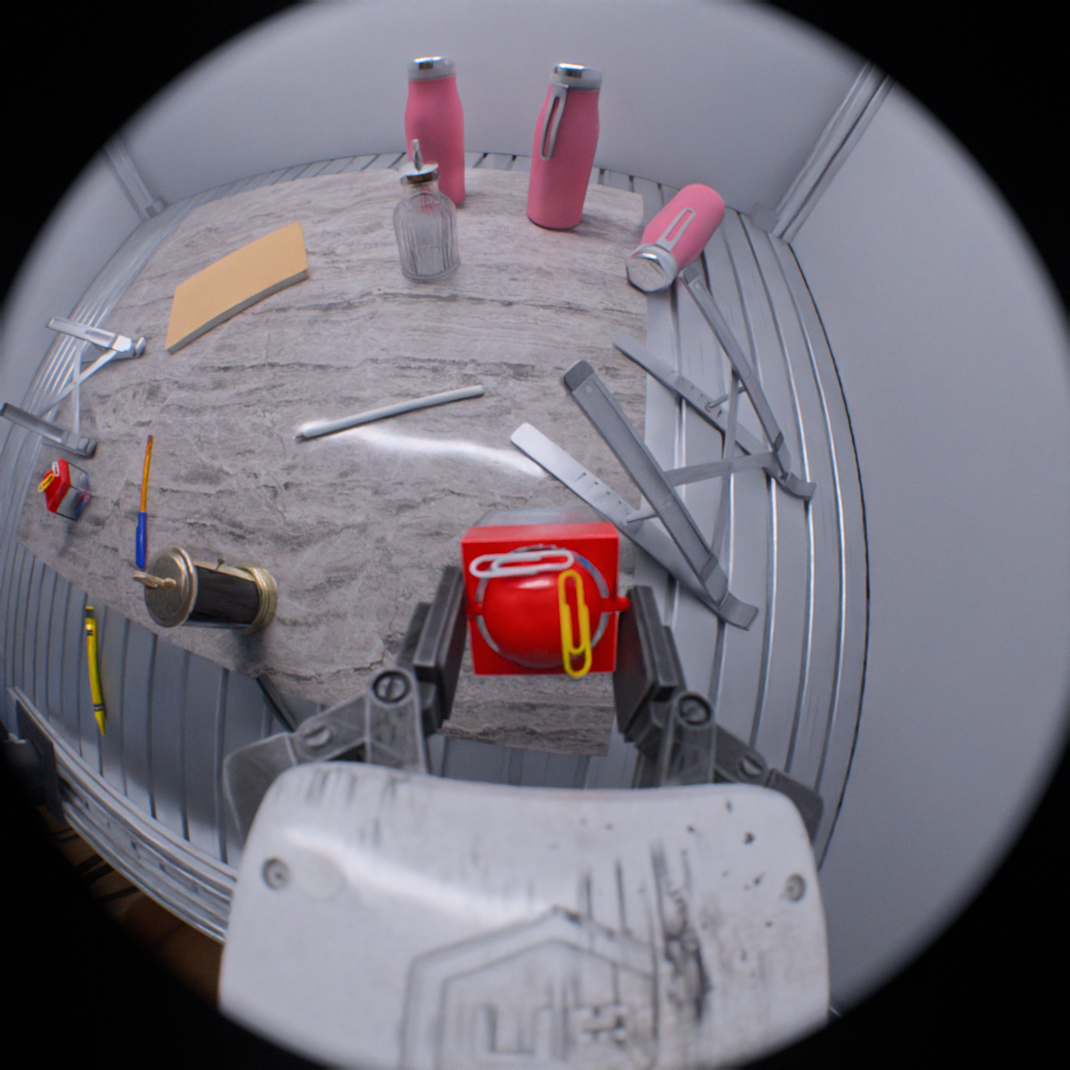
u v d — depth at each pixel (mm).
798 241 442
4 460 240
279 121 328
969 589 185
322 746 69
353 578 276
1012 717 107
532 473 308
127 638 239
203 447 289
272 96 270
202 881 162
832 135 243
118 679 222
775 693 281
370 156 444
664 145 394
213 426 295
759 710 281
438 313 343
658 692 88
